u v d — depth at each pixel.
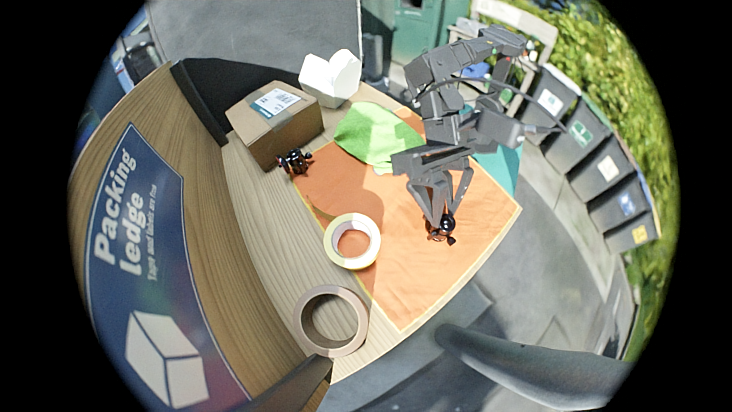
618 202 0.752
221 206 0.273
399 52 2.224
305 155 0.351
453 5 1.279
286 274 0.273
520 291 1.009
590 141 0.907
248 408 0.051
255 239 0.299
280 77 0.455
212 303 0.125
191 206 0.175
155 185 0.108
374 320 0.244
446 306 1.015
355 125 0.366
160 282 0.072
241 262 0.241
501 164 0.568
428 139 0.221
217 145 0.390
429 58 0.164
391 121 0.385
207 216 0.209
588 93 1.000
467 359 0.508
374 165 0.344
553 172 1.509
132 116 0.064
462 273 0.271
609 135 0.669
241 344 0.123
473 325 0.942
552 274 1.030
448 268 0.276
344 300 0.258
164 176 0.130
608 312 0.655
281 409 0.069
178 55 0.169
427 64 0.168
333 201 0.331
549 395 0.106
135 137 0.074
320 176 0.356
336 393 0.755
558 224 1.226
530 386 0.175
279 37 0.343
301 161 0.327
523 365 0.246
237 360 0.100
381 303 0.255
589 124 0.829
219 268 0.175
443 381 0.778
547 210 1.295
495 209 0.321
